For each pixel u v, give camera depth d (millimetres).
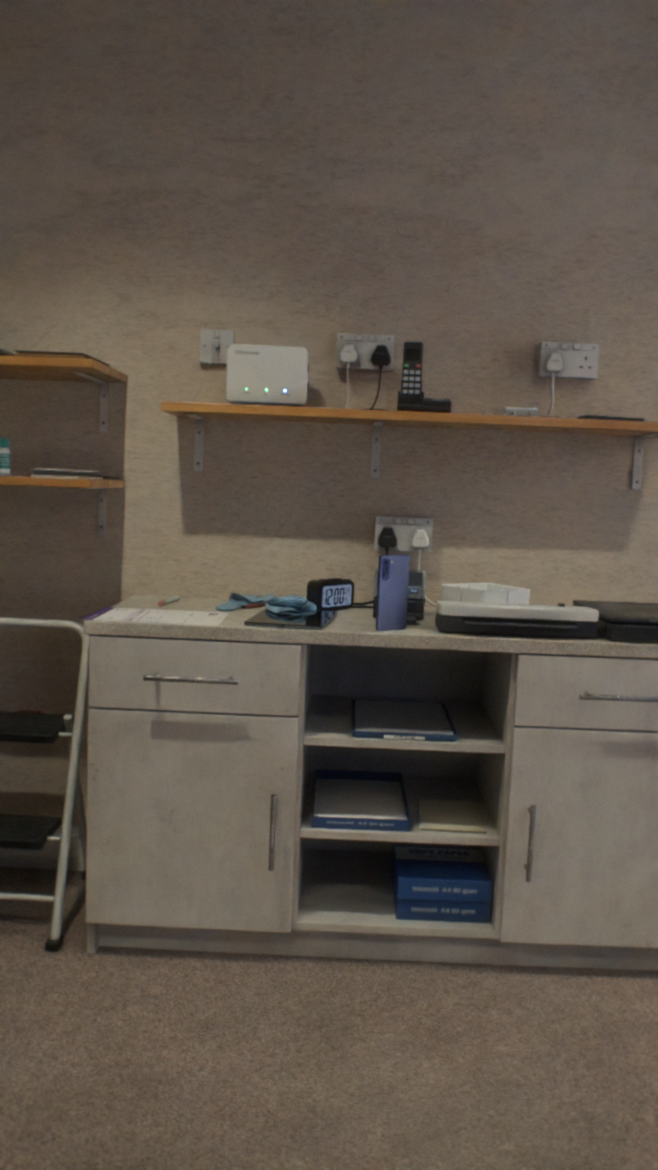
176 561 2595
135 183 2503
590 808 2133
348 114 2479
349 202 2500
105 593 2606
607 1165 1561
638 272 2506
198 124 2487
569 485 2561
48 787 2659
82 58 2475
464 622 2115
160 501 2580
